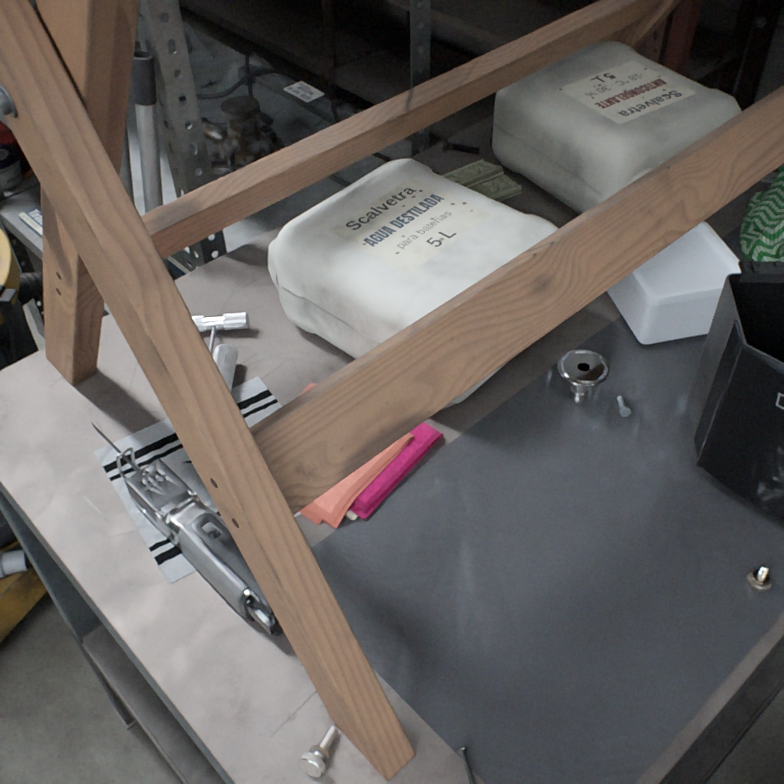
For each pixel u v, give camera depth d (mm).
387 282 831
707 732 684
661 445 843
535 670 685
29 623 1558
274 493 564
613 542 767
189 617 728
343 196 929
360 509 792
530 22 2210
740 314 793
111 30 446
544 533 775
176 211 765
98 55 458
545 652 696
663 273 922
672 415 870
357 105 2858
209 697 678
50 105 474
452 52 2843
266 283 1037
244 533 575
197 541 731
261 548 563
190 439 558
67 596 1150
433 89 910
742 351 696
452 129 2497
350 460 613
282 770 638
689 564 749
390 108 883
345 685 604
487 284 674
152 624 724
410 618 720
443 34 2871
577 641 702
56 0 446
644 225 769
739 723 1105
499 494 807
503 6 2284
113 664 1185
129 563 767
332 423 603
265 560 570
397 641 706
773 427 709
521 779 628
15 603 1468
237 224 1175
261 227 1169
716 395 758
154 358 526
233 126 1203
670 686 673
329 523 788
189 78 951
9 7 460
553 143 1071
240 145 1218
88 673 1488
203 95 1423
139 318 509
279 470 582
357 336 882
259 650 705
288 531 572
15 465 849
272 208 1200
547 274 707
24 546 1061
